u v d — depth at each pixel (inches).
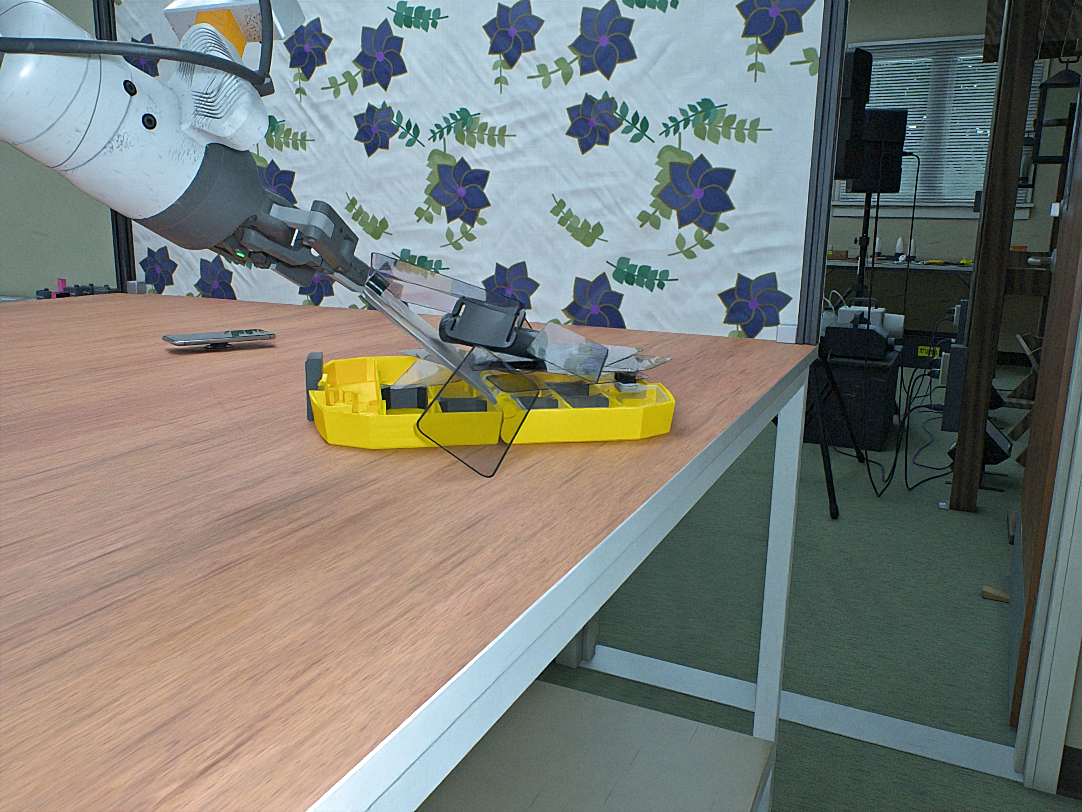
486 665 15.38
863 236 203.32
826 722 74.93
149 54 15.89
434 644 15.35
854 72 125.36
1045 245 252.60
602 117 55.86
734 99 52.22
